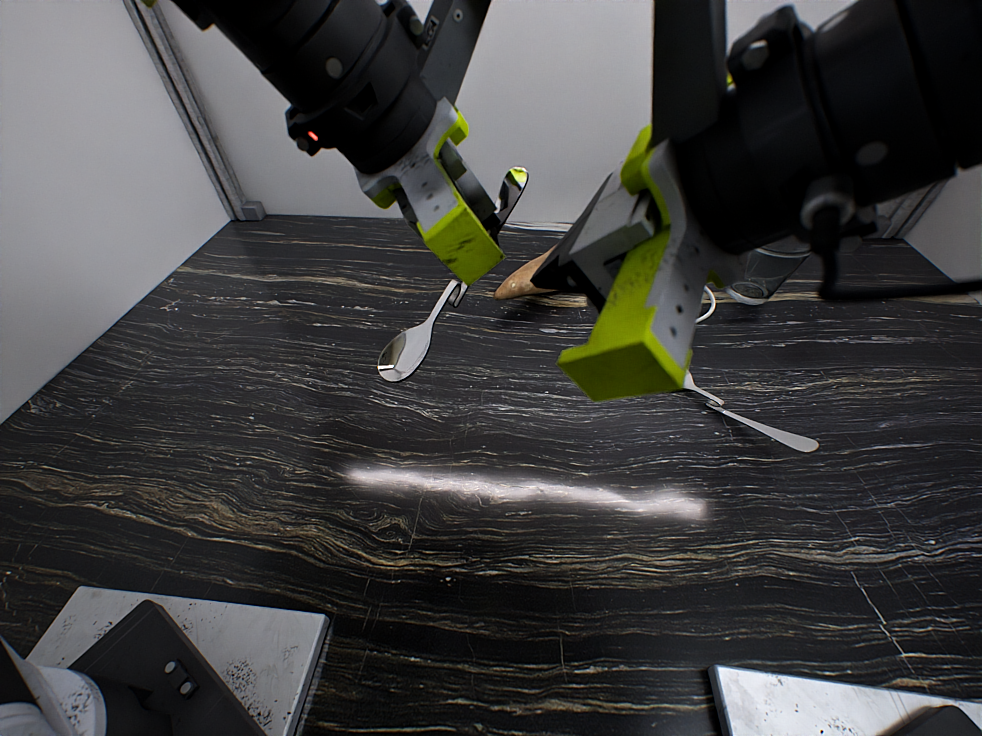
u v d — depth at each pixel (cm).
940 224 62.0
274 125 68.8
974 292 8.5
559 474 40.1
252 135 70.4
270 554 35.6
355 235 74.0
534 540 35.8
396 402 46.9
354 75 17.1
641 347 11.5
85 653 28.5
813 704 26.7
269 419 45.7
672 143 14.7
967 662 29.3
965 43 9.5
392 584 33.7
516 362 50.8
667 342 12.0
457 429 44.1
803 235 13.5
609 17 54.5
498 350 52.4
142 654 28.3
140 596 32.2
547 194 71.8
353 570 34.5
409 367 28.5
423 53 19.3
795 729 25.9
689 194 14.5
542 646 30.5
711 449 41.6
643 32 55.2
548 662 29.8
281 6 14.9
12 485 41.0
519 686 28.9
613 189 18.6
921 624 30.9
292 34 15.6
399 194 21.2
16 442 44.6
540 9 54.7
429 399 47.1
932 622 31.0
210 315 59.0
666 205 14.7
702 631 30.9
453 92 20.3
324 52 16.2
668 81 13.3
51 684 21.8
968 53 9.5
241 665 29.0
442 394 47.5
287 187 76.3
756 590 32.7
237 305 60.5
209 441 43.9
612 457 41.2
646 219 14.9
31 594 34.0
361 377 49.8
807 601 32.1
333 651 30.6
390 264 67.1
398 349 29.9
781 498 37.8
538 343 53.1
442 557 35.0
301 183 75.4
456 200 16.5
